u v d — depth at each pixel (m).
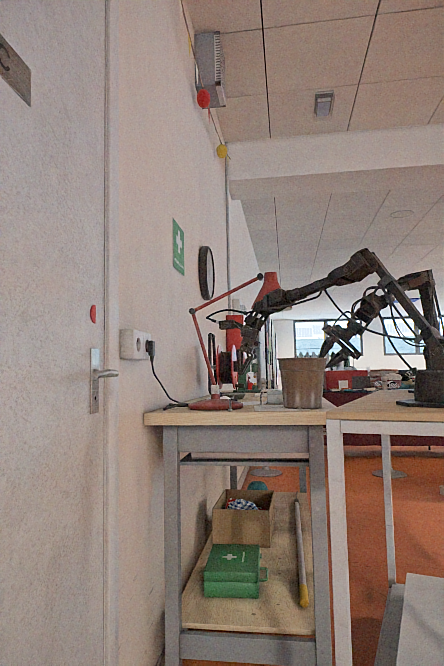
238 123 3.488
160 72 1.767
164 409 1.483
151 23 1.661
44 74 0.890
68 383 0.948
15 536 0.749
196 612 1.501
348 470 4.755
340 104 3.266
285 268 8.386
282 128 3.572
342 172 3.635
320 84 3.034
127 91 1.372
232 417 1.381
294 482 4.283
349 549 2.648
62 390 0.922
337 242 6.761
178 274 1.962
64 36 0.979
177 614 1.402
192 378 2.184
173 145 1.945
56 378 0.899
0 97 0.747
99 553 1.073
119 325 1.244
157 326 1.614
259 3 2.359
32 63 0.848
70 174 0.987
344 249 7.157
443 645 1.287
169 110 1.894
